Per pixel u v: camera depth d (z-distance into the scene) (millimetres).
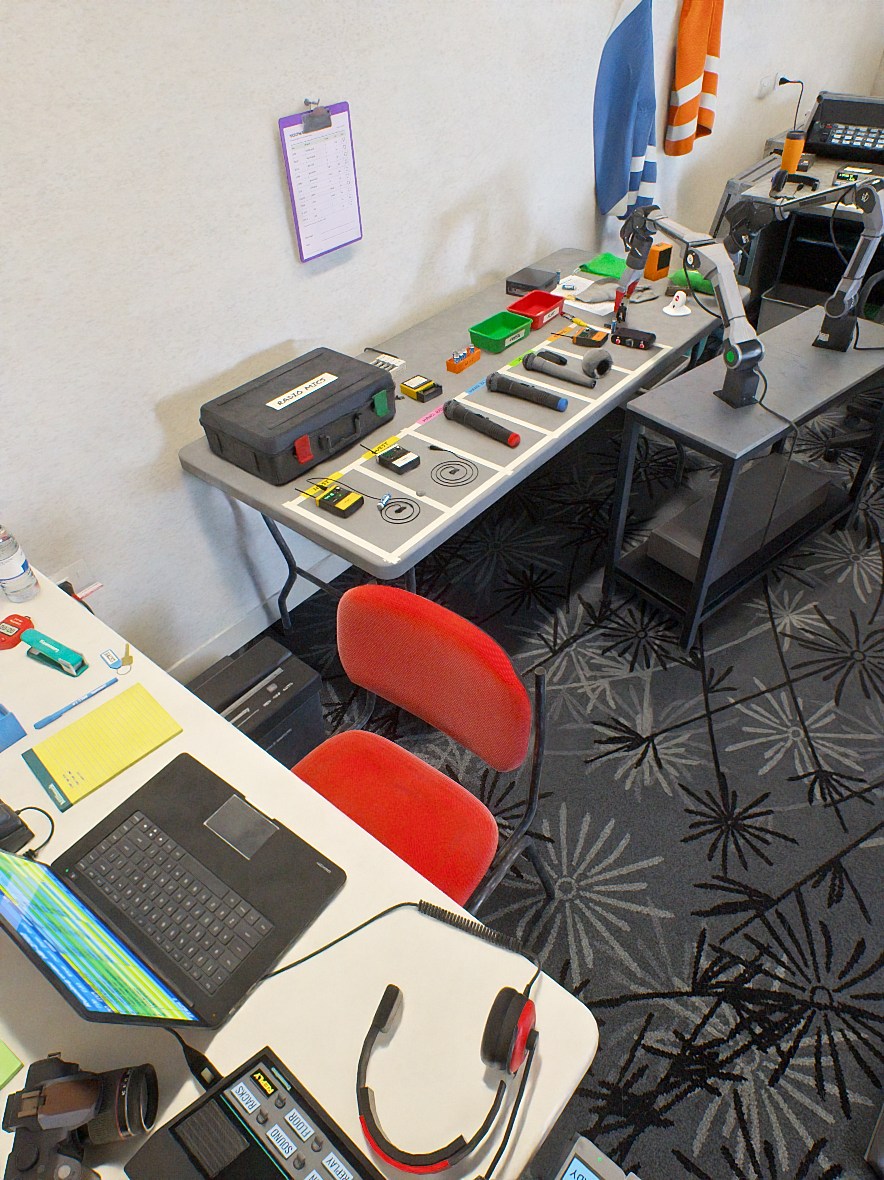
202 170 1691
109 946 932
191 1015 900
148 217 1641
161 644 2177
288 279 1992
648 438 3241
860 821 1896
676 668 2288
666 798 1965
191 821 1121
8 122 1374
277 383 1884
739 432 1911
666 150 3169
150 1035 923
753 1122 1447
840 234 3714
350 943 995
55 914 911
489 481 1761
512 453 1845
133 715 1281
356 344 2282
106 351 1693
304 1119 821
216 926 1003
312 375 1908
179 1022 855
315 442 1791
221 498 2125
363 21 1848
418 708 1439
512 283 2539
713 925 1722
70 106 1440
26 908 866
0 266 1460
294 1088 850
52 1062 835
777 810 1927
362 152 2007
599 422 3354
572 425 1930
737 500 2479
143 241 1654
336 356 1982
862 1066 1507
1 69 1334
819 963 1653
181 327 1811
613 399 2037
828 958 1660
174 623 2182
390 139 2061
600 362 2121
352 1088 874
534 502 2936
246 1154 775
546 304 2460
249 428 1728
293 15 1705
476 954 979
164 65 1539
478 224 2485
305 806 1148
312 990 954
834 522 2772
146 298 1713
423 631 1325
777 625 2403
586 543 2740
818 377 2104
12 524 1690
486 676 1252
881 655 2294
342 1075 884
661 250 2539
